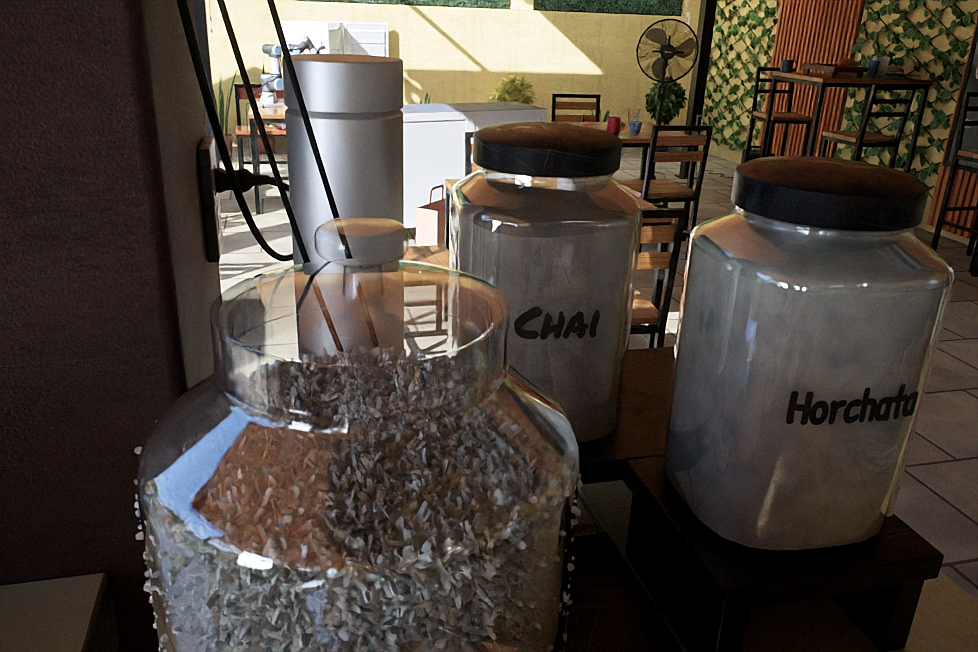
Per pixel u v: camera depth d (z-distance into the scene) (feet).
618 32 29.928
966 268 17.338
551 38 29.382
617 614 1.789
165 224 1.759
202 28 20.605
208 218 2.568
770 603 1.660
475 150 1.967
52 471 1.880
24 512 1.900
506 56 29.209
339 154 1.865
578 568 1.931
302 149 1.886
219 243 2.650
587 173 1.873
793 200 1.516
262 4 26.566
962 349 12.989
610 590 1.862
